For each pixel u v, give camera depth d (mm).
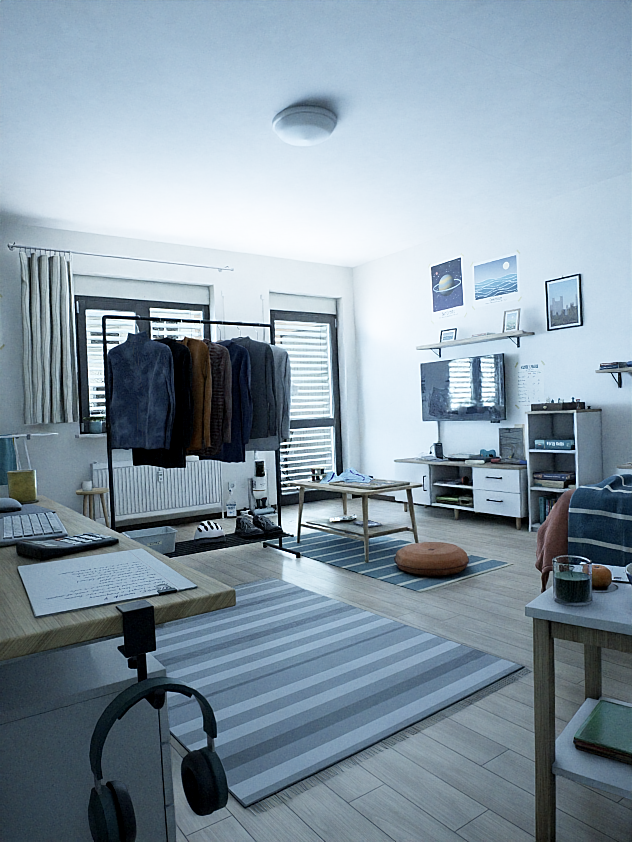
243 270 5821
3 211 4342
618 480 2384
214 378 3751
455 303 5424
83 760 868
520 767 1550
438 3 2278
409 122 3270
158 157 3582
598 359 4326
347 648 2403
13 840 809
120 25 2327
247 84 2819
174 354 3593
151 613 739
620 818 1325
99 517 4871
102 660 983
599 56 2660
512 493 4514
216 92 2877
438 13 2339
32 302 4500
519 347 4880
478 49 2595
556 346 4605
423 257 5727
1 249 4570
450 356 5505
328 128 3167
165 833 940
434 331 5655
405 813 1392
